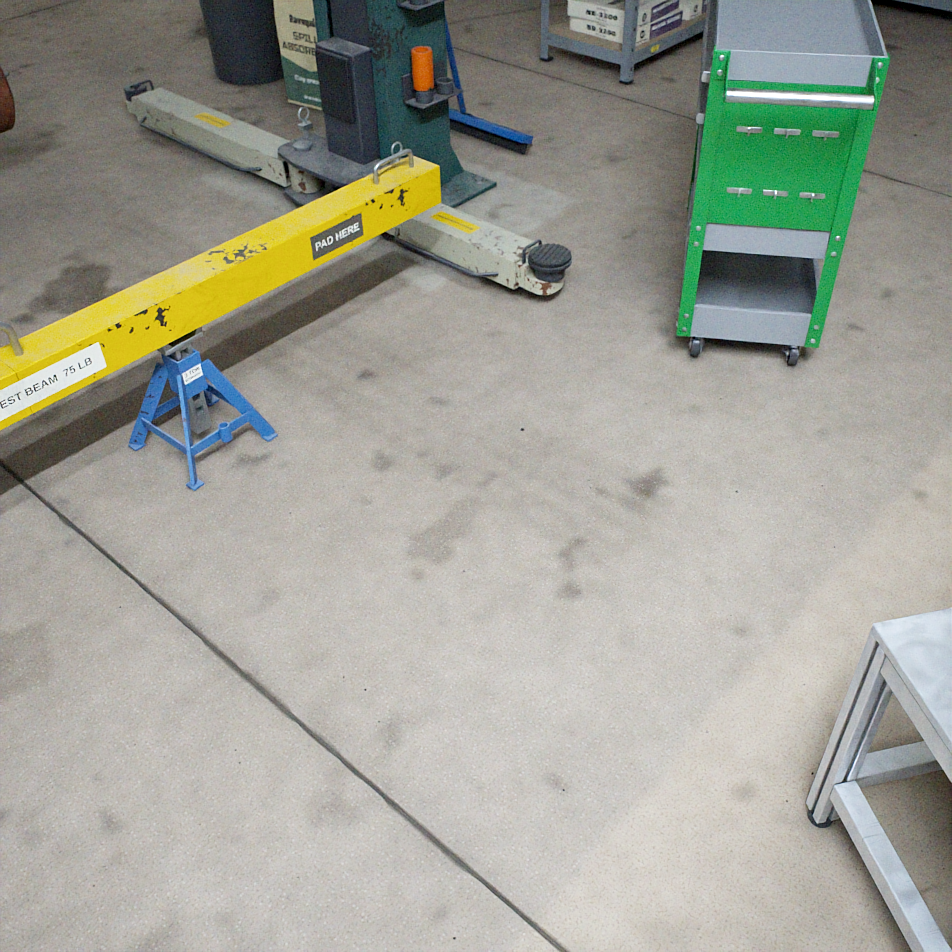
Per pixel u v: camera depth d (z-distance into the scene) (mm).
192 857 1596
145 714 1801
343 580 2034
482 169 3444
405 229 2969
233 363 2612
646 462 2285
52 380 1938
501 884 1552
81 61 4323
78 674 1871
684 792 1663
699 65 4134
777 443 2326
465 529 2136
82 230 3176
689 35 4176
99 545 2125
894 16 4537
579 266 2944
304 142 3215
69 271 2985
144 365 2614
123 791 1686
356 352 2638
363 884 1557
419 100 2997
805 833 1604
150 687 1845
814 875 1552
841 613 1942
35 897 1552
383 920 1514
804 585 1998
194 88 4061
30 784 1700
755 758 1708
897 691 1292
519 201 3261
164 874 1576
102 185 3414
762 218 2291
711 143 2195
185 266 2152
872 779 1538
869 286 2828
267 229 2268
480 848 1597
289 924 1513
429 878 1562
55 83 4135
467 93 3960
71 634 1943
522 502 2195
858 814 1478
